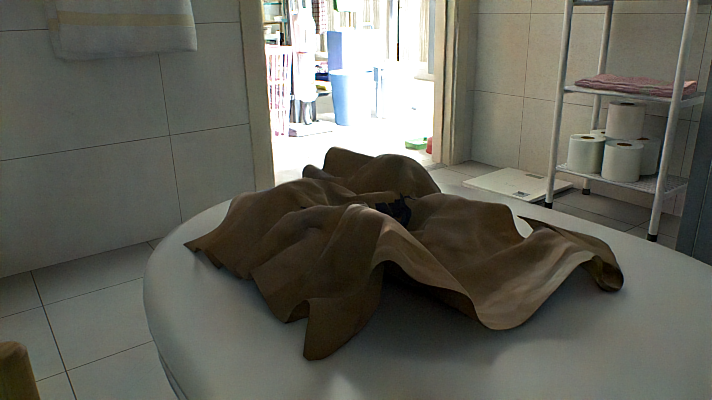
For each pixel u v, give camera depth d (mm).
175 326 334
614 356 288
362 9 5274
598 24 1752
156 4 1329
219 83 1584
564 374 274
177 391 319
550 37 1902
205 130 1596
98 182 1455
